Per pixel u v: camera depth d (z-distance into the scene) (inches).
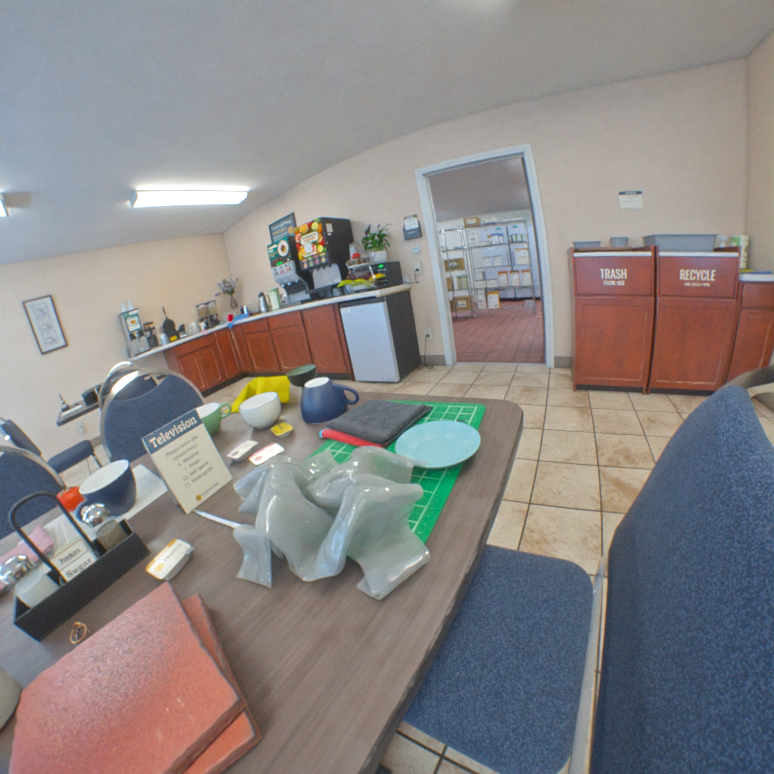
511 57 46.32
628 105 51.83
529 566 18.43
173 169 69.51
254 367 158.75
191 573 9.91
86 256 95.77
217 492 15.76
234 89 45.34
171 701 4.17
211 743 3.81
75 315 95.71
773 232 38.93
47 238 68.24
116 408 27.71
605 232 73.57
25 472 17.74
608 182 66.00
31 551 9.69
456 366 121.30
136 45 25.58
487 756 8.16
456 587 8.57
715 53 32.54
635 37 34.15
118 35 22.72
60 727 3.09
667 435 50.54
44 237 66.56
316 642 7.19
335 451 18.38
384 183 103.80
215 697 4.42
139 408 30.32
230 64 37.53
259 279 162.20
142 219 94.86
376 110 70.02
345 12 31.75
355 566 10.14
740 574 4.48
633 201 64.32
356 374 120.41
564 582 16.22
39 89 23.83
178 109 44.65
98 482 14.19
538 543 38.16
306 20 31.96
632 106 51.40
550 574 17.21
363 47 41.67
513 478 53.55
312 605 8.57
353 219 117.56
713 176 48.13
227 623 7.76
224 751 3.69
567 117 62.51
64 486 21.28
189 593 8.90
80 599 7.51
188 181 81.73
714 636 4.38
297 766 3.86
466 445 16.09
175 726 3.67
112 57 25.56
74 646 5.95
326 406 22.69
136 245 117.36
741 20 23.59
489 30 38.03
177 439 14.36
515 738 8.46
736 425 6.66
